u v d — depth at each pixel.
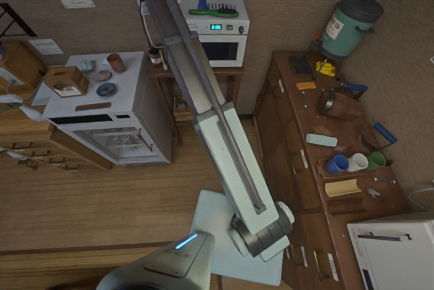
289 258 1.029
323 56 1.078
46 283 1.111
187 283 0.113
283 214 0.436
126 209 1.374
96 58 0.905
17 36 0.804
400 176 0.728
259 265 0.539
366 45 0.842
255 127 1.668
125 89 0.821
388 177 0.738
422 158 0.637
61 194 1.378
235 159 0.381
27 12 0.718
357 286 0.551
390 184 0.724
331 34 0.784
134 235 1.298
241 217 0.415
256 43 1.028
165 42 0.330
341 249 0.600
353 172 0.730
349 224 0.611
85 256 1.206
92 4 0.733
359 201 0.666
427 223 0.368
